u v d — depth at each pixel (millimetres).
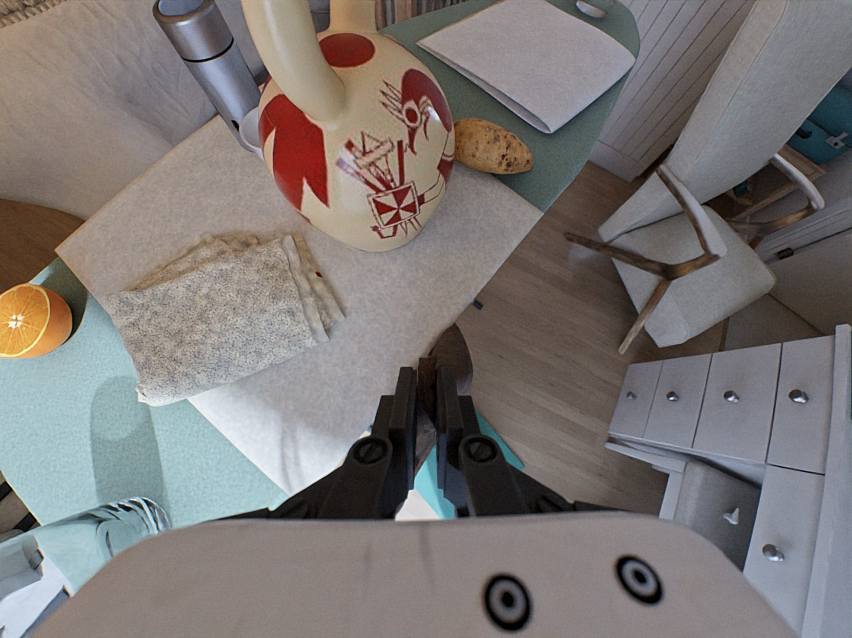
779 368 645
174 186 263
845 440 460
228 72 204
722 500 710
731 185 952
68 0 567
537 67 343
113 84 638
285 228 267
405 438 76
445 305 267
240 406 227
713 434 735
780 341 1397
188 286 212
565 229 1376
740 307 986
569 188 1438
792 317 1447
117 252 242
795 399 559
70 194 721
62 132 614
